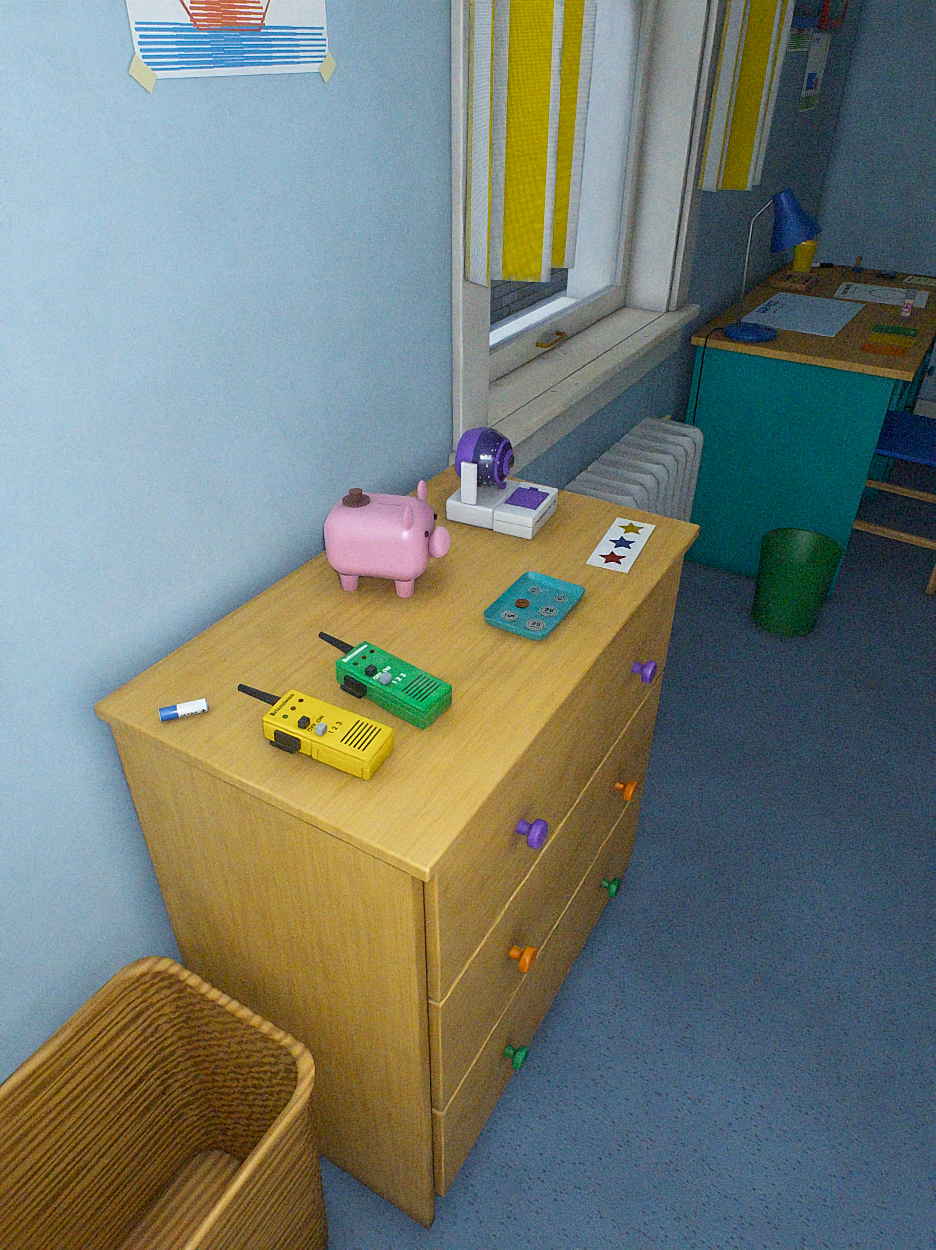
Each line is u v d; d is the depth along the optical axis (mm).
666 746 2094
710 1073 1437
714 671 2342
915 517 3108
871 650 2432
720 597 2650
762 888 1749
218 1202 864
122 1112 1143
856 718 2189
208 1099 1237
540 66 1133
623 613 1101
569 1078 1427
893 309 2723
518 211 1236
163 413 934
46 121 733
